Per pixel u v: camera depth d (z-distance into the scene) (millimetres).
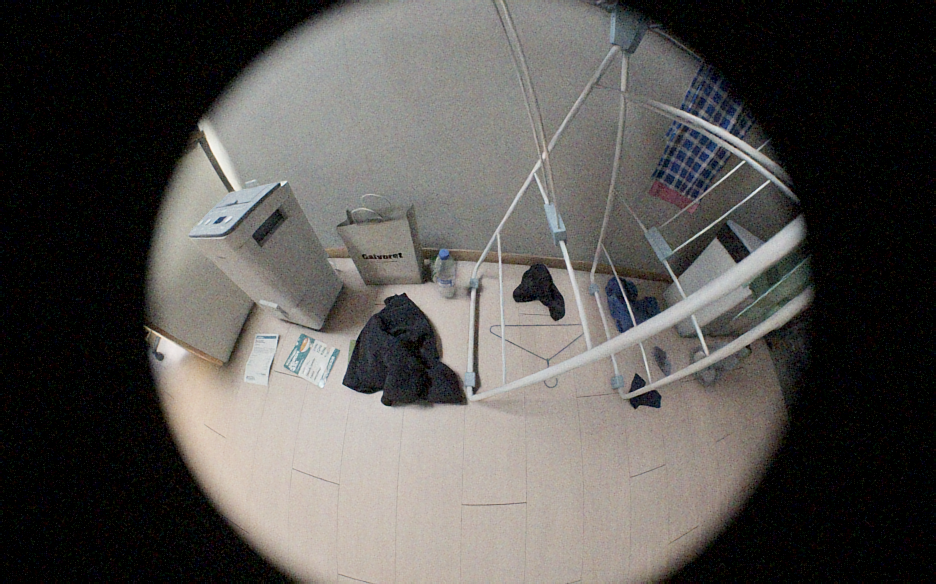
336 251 834
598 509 426
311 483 403
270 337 622
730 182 423
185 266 331
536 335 742
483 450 531
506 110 416
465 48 283
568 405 613
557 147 492
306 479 406
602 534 377
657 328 155
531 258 881
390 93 363
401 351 526
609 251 827
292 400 529
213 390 461
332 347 650
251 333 625
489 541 381
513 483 481
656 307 821
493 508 438
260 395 510
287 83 264
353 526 359
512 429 568
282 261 432
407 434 536
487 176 587
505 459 519
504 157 532
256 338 611
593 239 779
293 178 519
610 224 706
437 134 473
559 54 279
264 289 434
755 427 498
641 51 219
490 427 568
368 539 345
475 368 664
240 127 307
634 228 705
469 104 404
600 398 627
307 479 407
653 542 328
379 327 574
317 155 472
